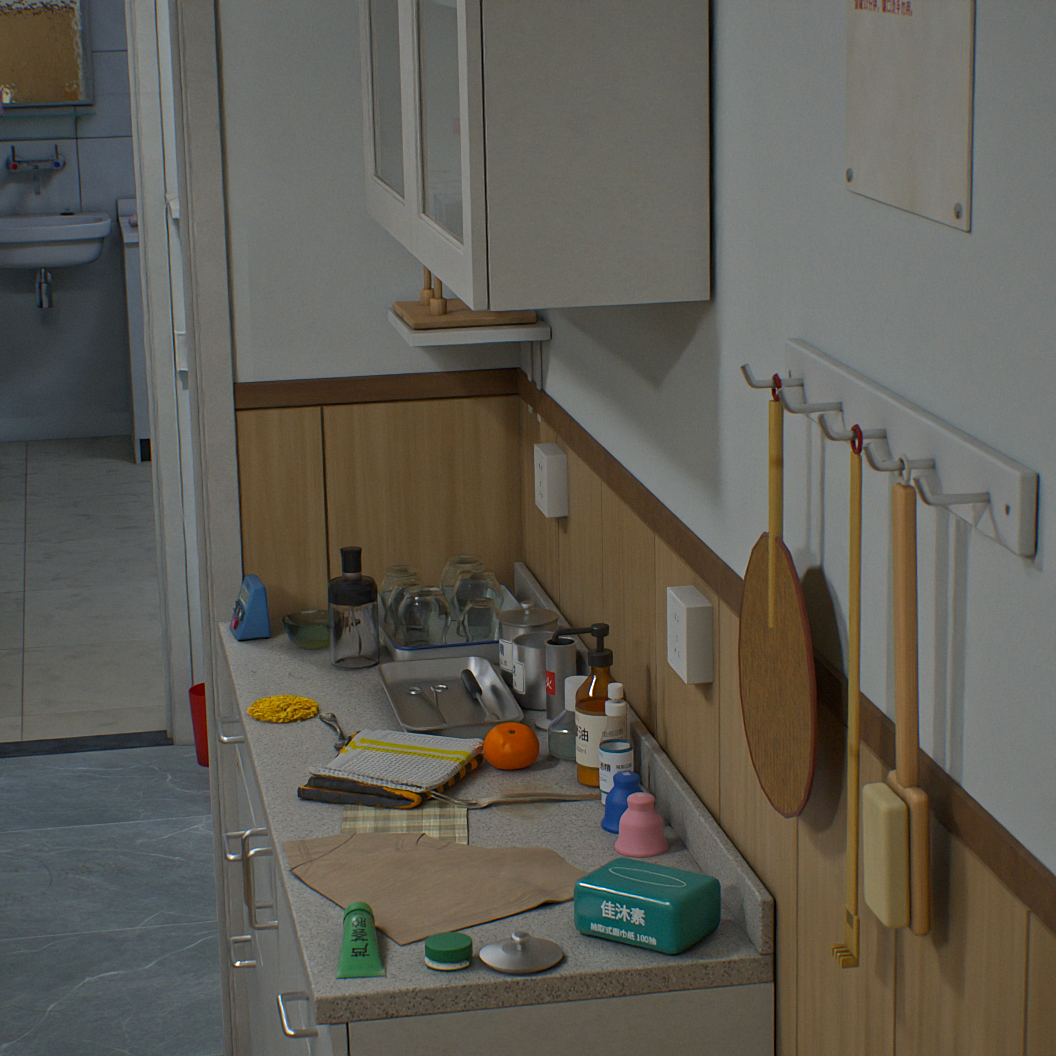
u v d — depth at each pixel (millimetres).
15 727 6201
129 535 8064
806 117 2338
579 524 3495
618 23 2615
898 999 2223
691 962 2600
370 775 3068
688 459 2870
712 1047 2626
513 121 2620
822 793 2414
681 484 2911
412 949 2648
